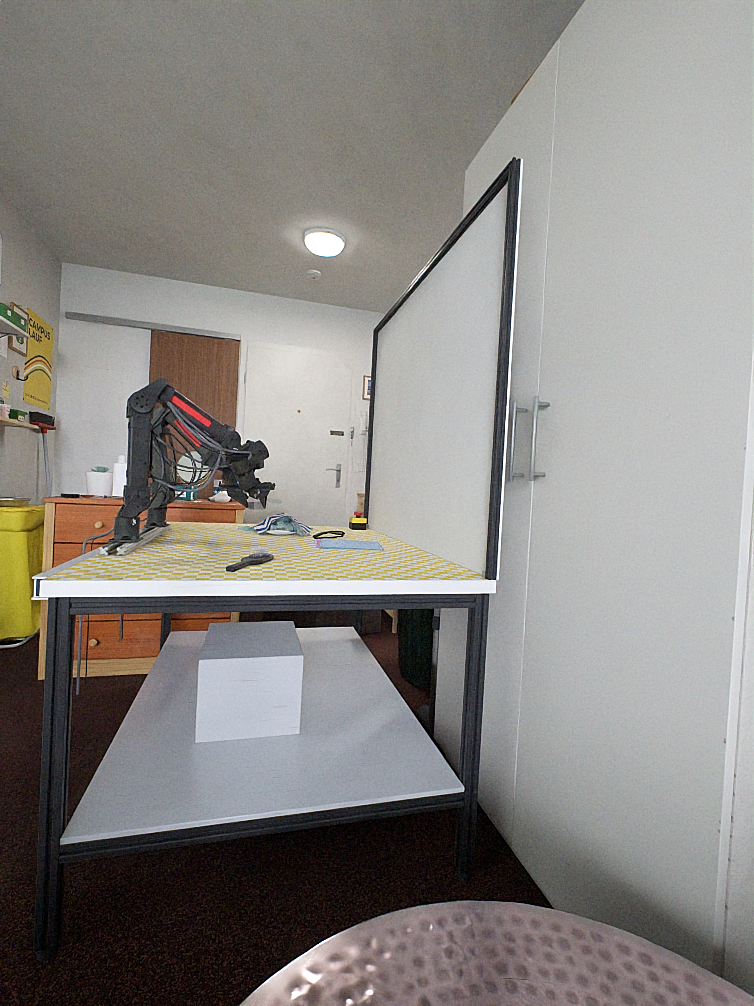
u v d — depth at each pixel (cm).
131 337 361.2
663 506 77.0
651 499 79.3
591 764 89.7
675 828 72.2
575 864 92.6
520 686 113.5
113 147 222.1
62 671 87.8
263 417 387.2
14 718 173.6
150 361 361.7
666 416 77.2
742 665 65.7
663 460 77.4
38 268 310.7
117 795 101.4
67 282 348.5
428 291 164.0
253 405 384.7
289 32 160.7
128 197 261.7
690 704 70.7
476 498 121.8
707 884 66.9
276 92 185.8
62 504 207.1
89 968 87.6
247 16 156.0
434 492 149.8
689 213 74.9
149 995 83.6
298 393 394.3
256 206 263.7
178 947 92.4
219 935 95.3
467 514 126.4
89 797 100.3
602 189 94.2
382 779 111.9
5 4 156.3
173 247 316.1
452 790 109.8
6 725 168.6
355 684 164.6
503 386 109.4
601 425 91.4
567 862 94.8
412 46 163.4
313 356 396.7
